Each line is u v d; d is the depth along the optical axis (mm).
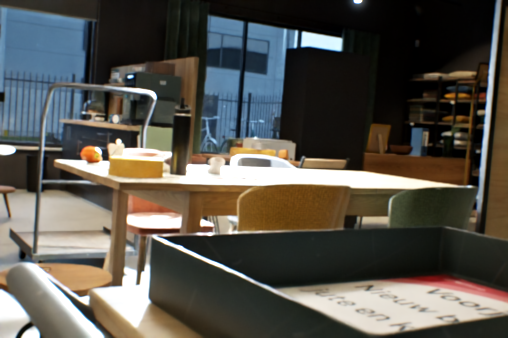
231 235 520
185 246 497
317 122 6211
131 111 6428
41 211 6270
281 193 2091
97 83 8287
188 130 2576
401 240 628
